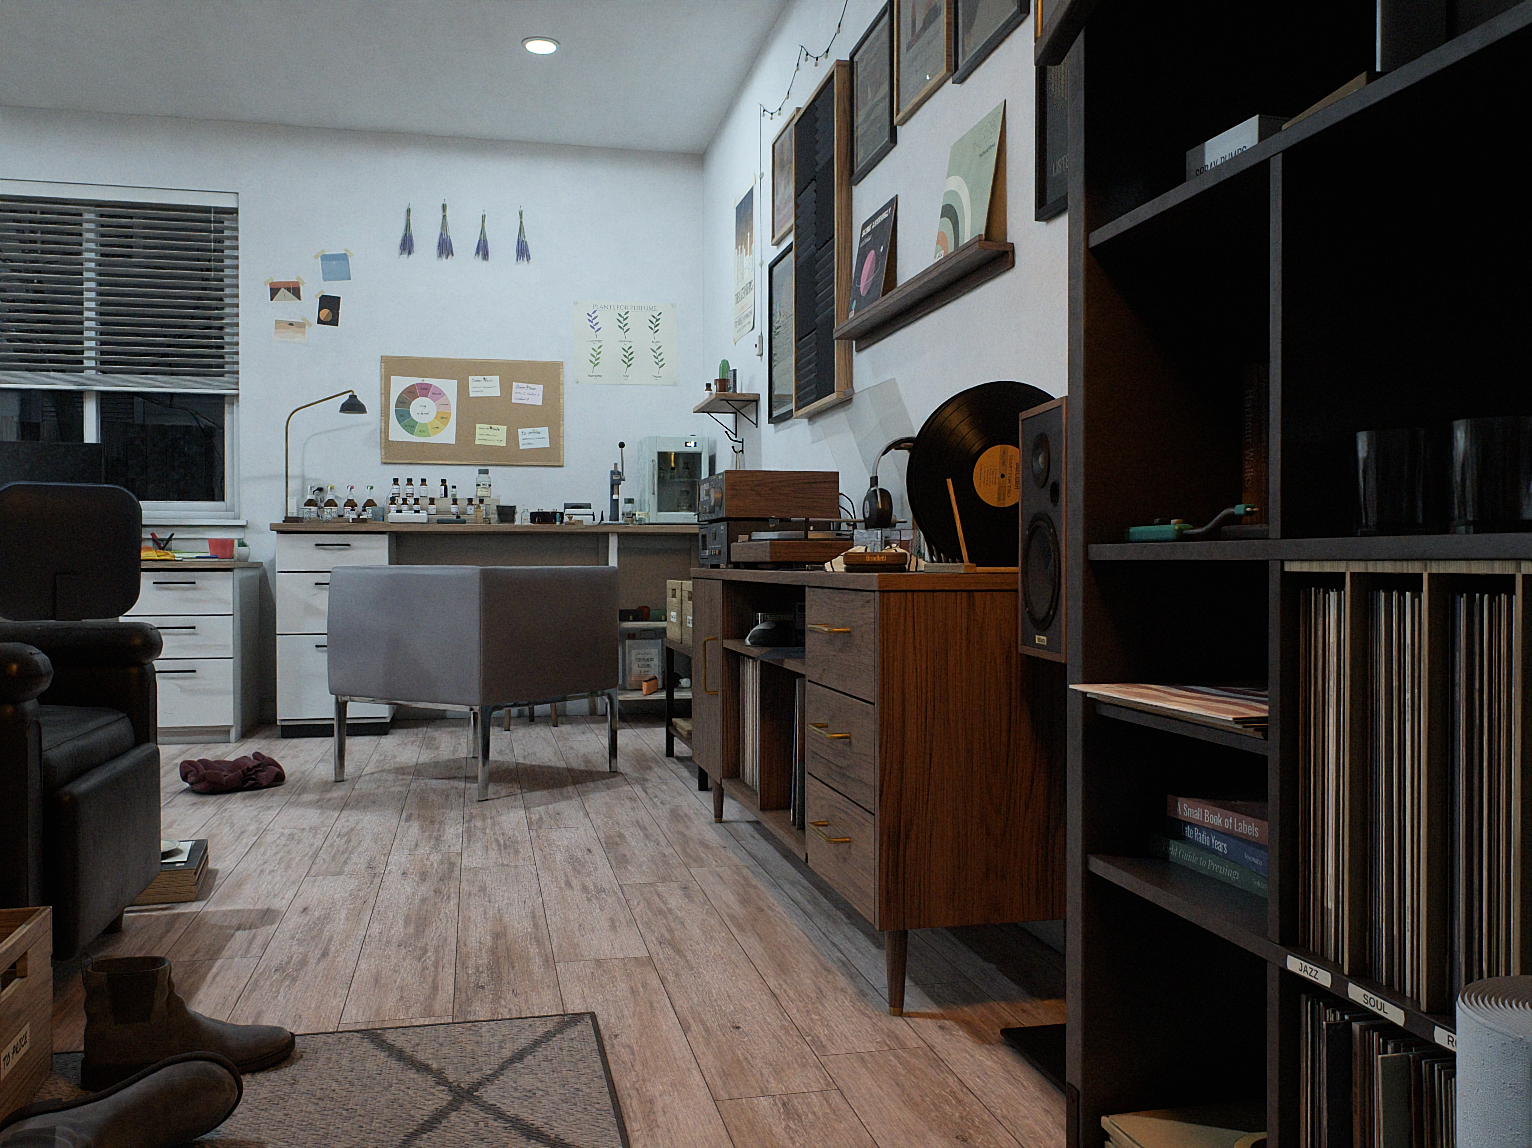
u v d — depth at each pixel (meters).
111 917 2.202
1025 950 2.465
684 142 6.190
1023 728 2.061
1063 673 2.075
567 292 6.230
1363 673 1.049
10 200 5.789
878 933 2.578
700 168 6.366
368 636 4.215
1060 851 2.077
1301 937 1.131
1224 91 1.520
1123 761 1.499
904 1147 1.636
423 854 3.274
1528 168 1.177
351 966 2.368
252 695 5.713
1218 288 1.520
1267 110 1.532
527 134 6.073
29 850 1.901
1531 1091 0.648
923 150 3.228
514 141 6.168
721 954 2.441
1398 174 1.153
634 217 6.297
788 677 2.889
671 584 4.781
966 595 2.038
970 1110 1.746
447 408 6.099
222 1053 1.852
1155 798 1.509
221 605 5.254
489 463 6.145
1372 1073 1.046
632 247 6.296
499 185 6.155
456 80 5.392
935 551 2.182
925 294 3.121
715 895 2.872
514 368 6.166
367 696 4.232
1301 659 1.133
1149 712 1.377
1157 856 1.476
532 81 5.403
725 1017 2.103
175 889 2.807
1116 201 1.490
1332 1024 1.061
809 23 4.327
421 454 6.076
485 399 6.138
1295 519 1.134
